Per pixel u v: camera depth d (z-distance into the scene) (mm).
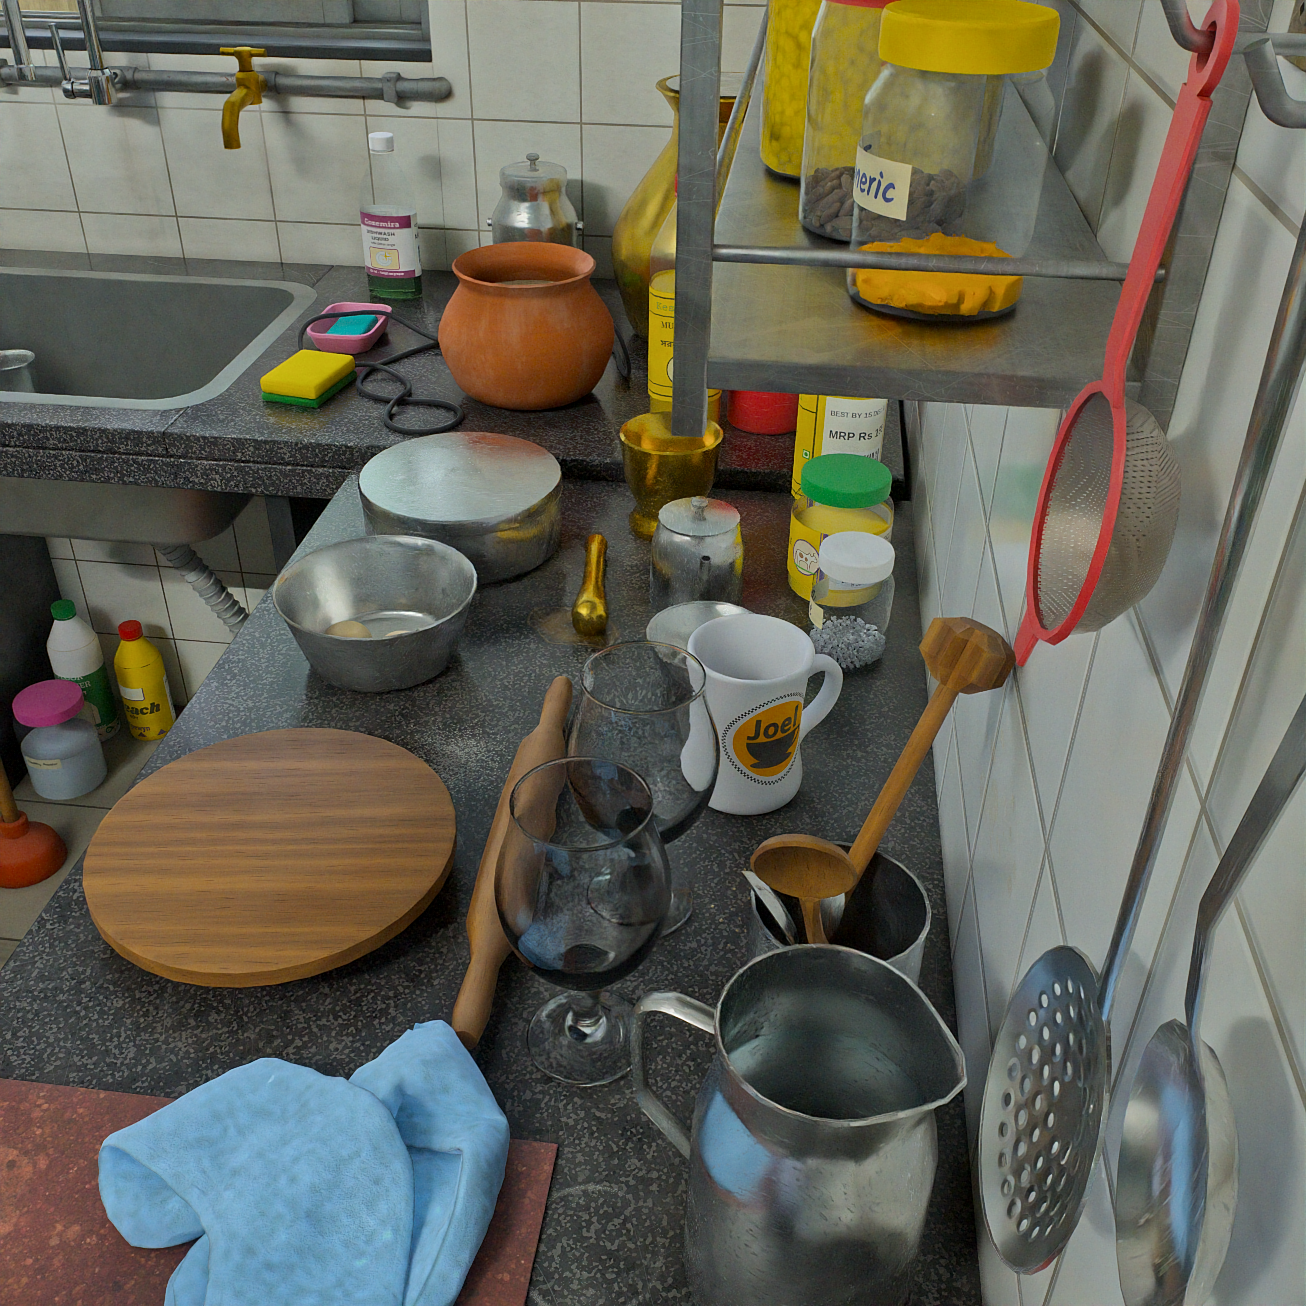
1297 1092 304
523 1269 665
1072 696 563
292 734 968
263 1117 706
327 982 824
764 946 698
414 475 1250
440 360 1633
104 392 1970
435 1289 638
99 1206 692
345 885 838
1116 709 490
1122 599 368
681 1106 749
